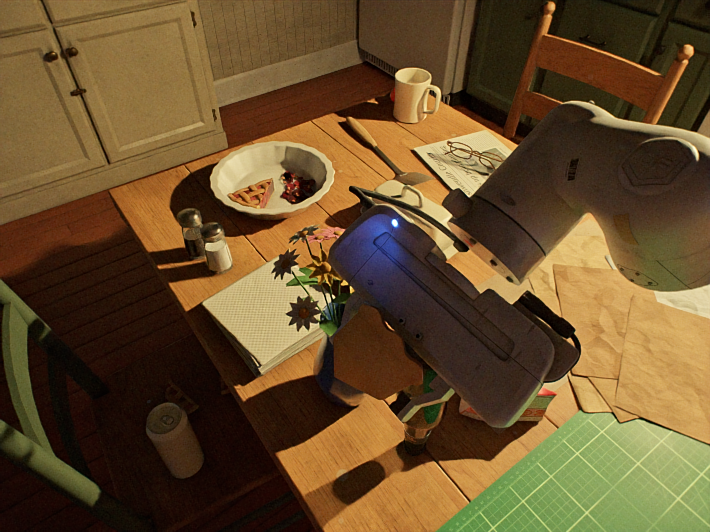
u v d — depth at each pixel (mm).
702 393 709
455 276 380
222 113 2777
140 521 843
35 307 1817
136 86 2106
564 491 617
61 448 1455
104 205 2219
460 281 379
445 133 1193
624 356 749
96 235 2083
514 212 370
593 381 720
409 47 2755
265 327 755
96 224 2130
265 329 752
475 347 372
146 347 1694
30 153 2023
